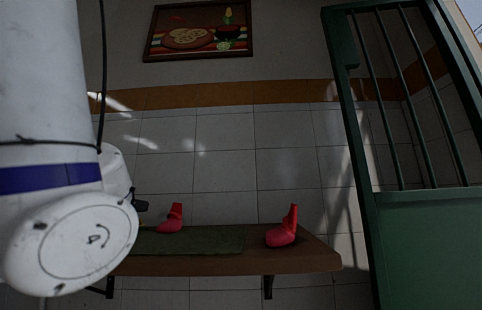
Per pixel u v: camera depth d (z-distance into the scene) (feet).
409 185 1.938
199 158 2.071
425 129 1.888
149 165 2.063
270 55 2.480
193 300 1.689
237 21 2.626
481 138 1.323
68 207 0.377
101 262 0.434
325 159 2.038
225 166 2.041
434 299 1.124
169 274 0.859
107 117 2.247
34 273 0.303
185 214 1.908
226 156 2.072
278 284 1.714
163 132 2.170
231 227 1.650
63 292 0.349
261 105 2.241
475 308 1.058
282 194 1.946
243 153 2.077
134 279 1.745
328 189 1.949
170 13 2.714
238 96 2.281
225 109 2.235
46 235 0.330
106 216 0.462
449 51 1.515
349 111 1.540
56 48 0.416
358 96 2.251
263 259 0.873
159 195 1.967
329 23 1.822
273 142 2.106
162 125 2.196
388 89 2.274
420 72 1.896
